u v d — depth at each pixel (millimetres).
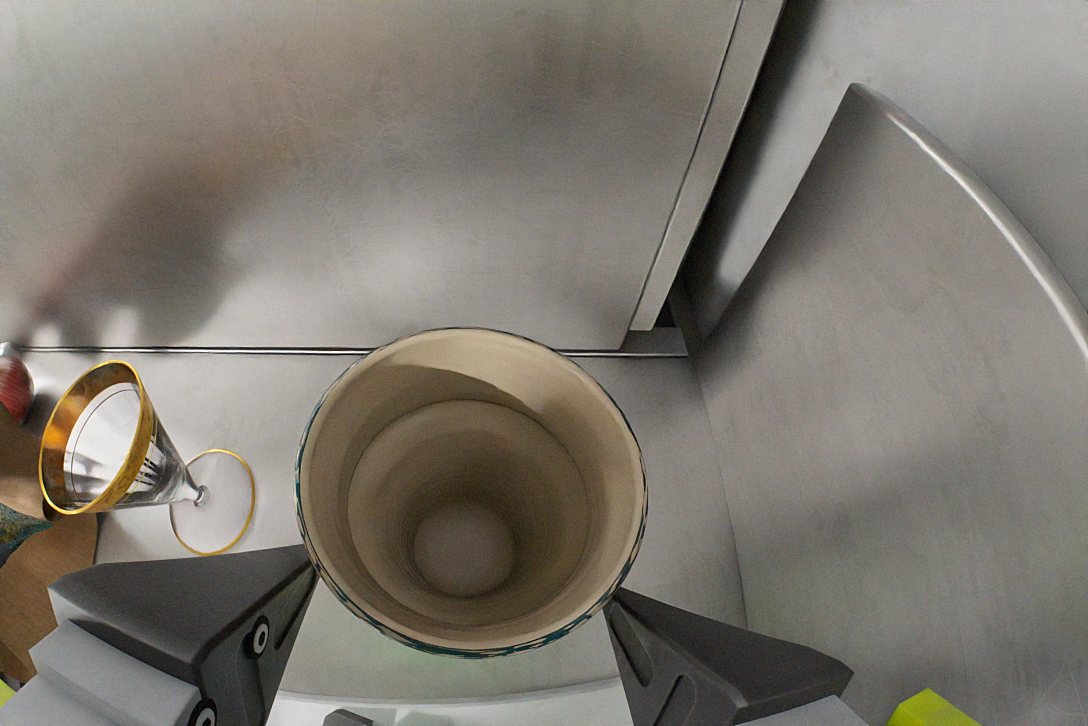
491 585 154
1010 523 58
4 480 106
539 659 168
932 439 90
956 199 78
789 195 187
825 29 132
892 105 99
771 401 181
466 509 174
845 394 131
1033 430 56
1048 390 53
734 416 216
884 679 85
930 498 87
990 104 67
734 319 218
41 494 121
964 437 78
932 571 80
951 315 84
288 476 206
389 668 157
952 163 78
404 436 124
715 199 270
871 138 107
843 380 132
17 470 123
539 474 133
